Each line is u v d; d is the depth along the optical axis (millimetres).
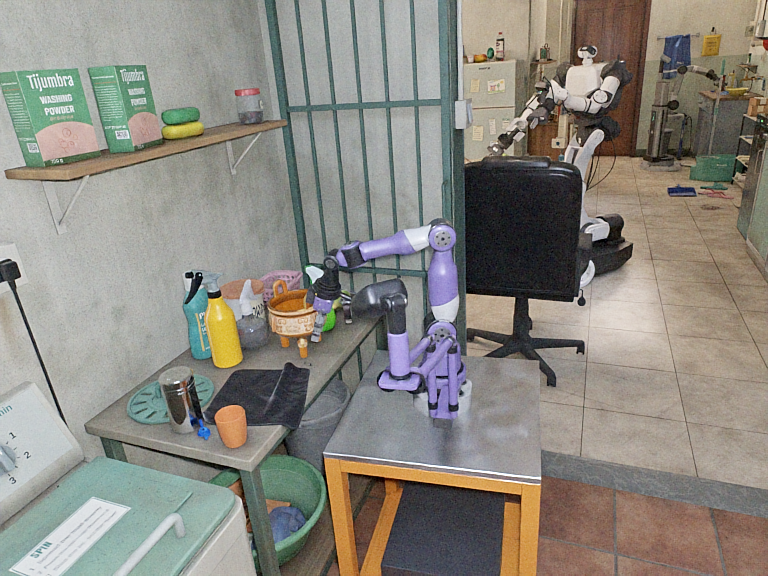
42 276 1120
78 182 1181
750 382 2466
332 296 1247
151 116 1212
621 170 6799
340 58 1703
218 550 846
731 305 3182
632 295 3406
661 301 3298
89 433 1230
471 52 5358
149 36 1334
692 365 2628
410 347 2029
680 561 1646
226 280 1691
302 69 1721
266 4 1675
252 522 1163
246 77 1707
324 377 1349
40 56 1081
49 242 1129
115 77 1090
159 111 1382
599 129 3459
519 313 2686
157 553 800
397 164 1770
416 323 1979
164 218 1427
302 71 1724
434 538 1484
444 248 1176
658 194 5607
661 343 2840
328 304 1257
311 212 1958
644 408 2346
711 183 5868
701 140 6504
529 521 1143
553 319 3182
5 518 903
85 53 1173
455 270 1209
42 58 1085
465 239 2366
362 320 1615
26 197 1076
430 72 1622
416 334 1997
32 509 903
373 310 860
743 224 4107
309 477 1621
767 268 3380
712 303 3224
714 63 6800
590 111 3091
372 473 1205
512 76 4716
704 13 6644
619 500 1884
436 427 1165
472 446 1198
